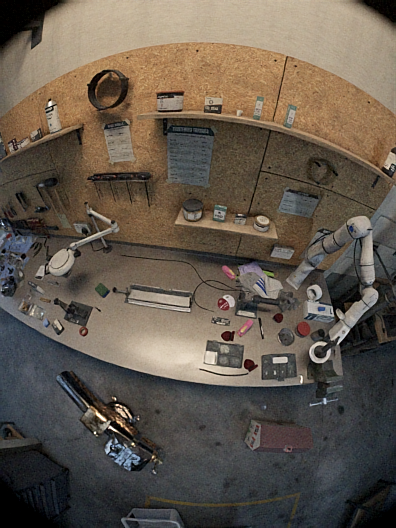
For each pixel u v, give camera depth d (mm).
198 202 844
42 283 981
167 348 873
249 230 872
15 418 648
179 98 417
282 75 376
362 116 382
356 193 692
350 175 627
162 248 1276
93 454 803
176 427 1183
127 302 996
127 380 1401
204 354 874
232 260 1286
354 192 691
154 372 785
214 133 605
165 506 544
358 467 643
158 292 1062
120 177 760
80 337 822
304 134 437
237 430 1201
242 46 285
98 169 751
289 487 705
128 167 752
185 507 564
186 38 275
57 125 436
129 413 1160
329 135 511
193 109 524
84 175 774
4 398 728
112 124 557
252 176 752
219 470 913
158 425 1172
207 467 931
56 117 403
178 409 1300
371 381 1415
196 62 356
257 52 299
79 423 986
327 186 711
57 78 278
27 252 1132
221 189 831
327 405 1313
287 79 369
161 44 291
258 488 746
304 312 1046
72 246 767
